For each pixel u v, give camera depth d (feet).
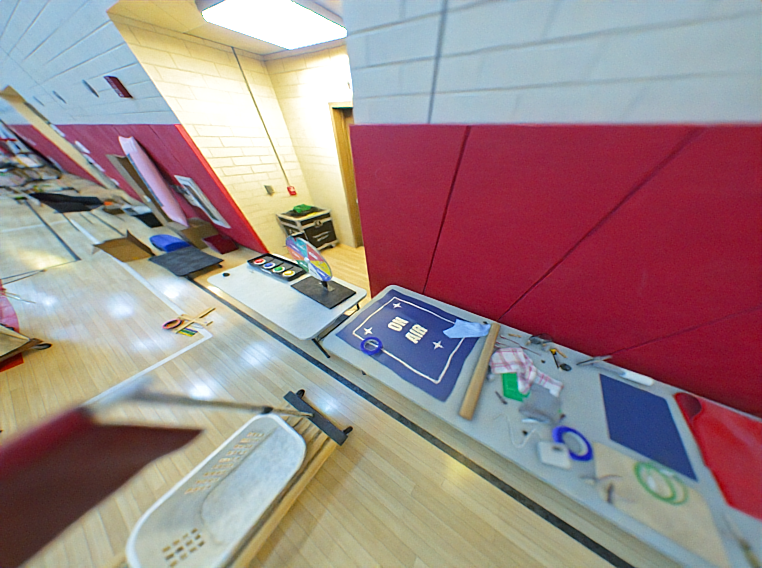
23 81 9.542
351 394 4.785
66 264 9.038
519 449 2.434
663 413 2.790
